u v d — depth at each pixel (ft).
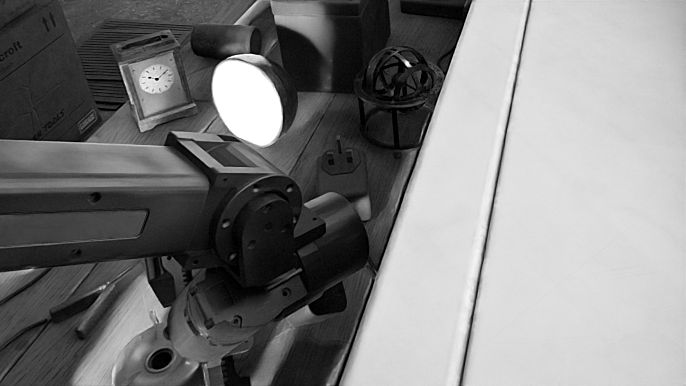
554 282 0.930
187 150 1.339
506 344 0.852
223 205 1.308
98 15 11.107
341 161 2.739
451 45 3.824
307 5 3.206
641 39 1.475
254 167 1.359
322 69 3.387
